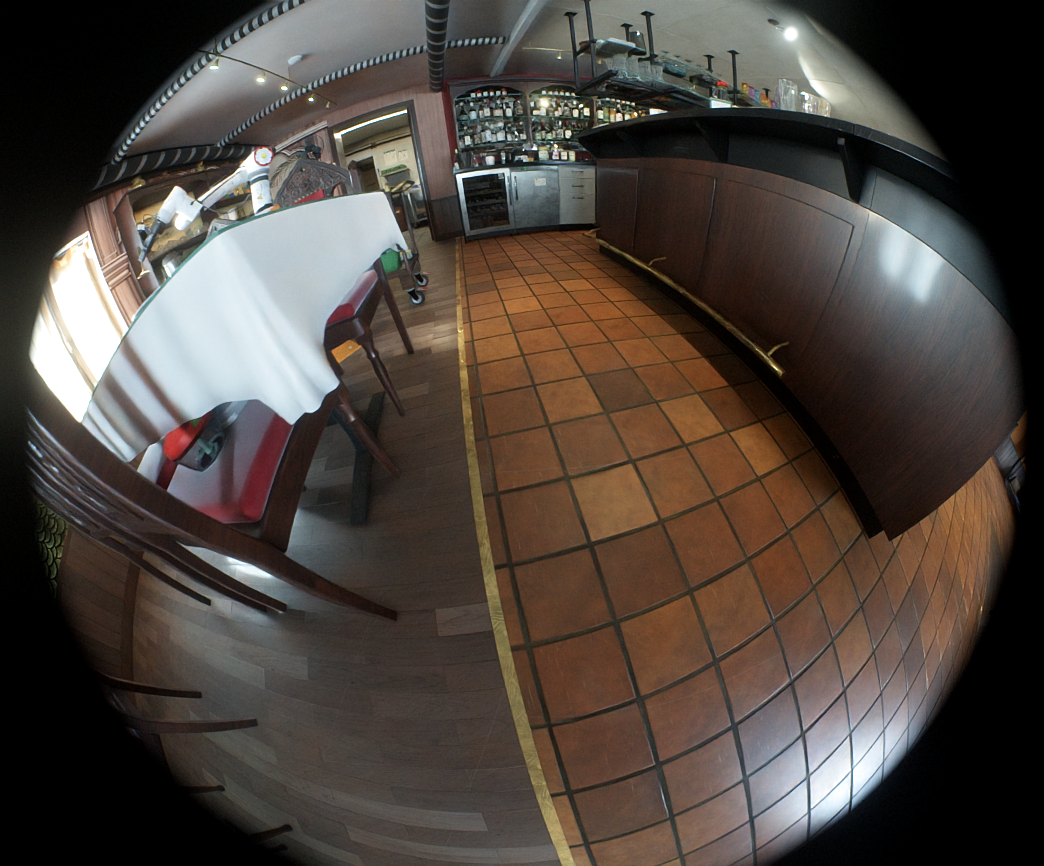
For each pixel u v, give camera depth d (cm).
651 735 31.9
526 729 36.5
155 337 11.9
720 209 81.1
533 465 81.1
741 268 85.1
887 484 37.2
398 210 435.1
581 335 124.1
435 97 161.1
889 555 36.0
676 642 45.9
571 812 19.6
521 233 294.2
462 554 65.1
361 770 24.1
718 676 37.7
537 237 272.1
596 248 230.1
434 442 89.2
